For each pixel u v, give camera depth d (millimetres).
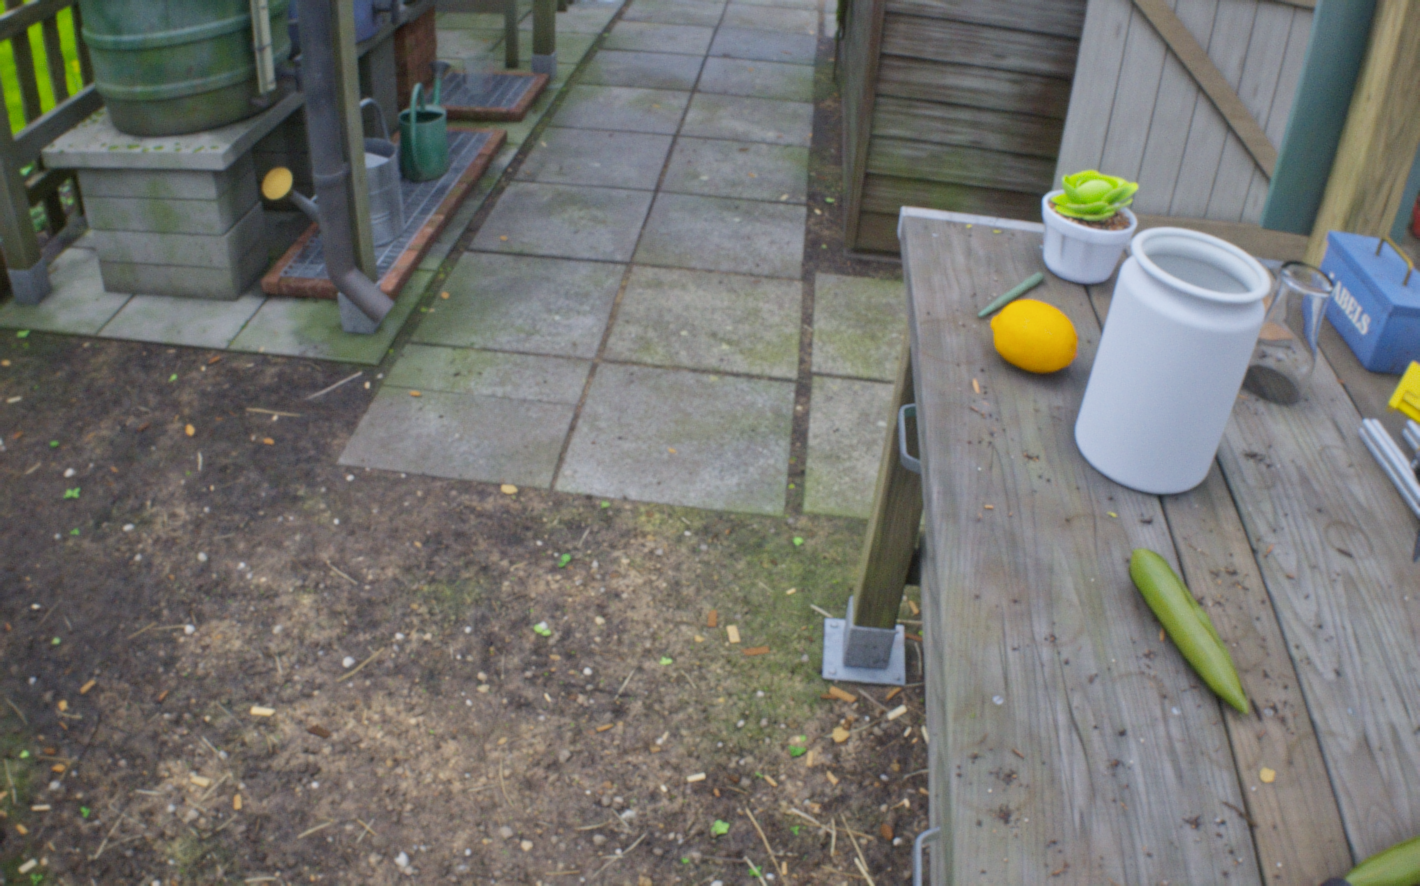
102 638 1751
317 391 2400
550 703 1732
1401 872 594
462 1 4113
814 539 2090
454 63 4316
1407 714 743
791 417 2407
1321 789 689
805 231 3168
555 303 2755
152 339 2535
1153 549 905
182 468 2151
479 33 4684
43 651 1707
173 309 2655
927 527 957
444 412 2358
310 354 2510
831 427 2383
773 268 2962
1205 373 882
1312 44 1318
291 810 1512
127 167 2450
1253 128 2535
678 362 2559
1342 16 1284
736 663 1824
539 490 2171
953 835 670
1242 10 2361
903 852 1524
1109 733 739
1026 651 805
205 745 1592
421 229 2966
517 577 1962
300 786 1552
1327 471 1009
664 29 4825
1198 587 867
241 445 2225
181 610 1827
